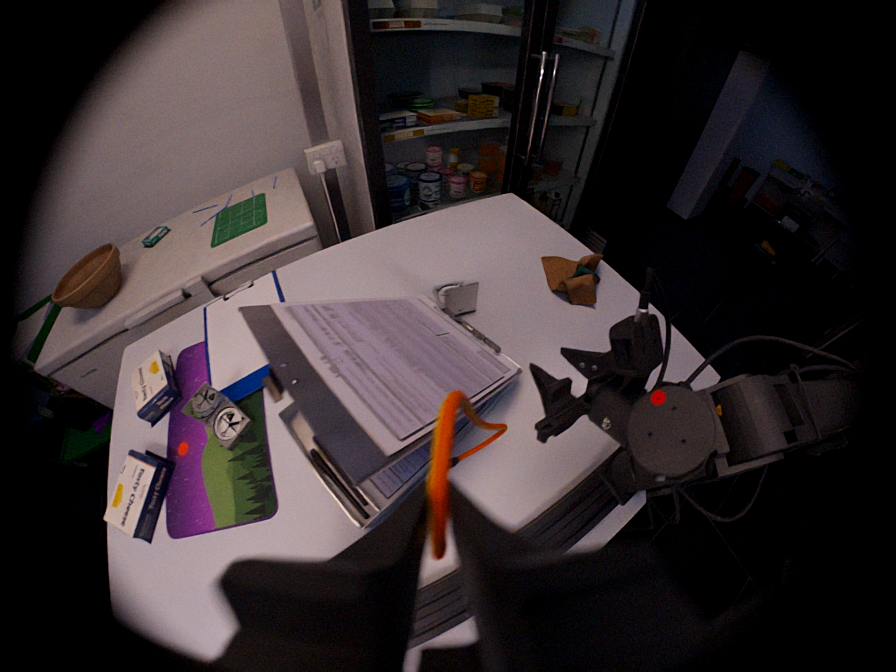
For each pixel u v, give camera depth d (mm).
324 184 778
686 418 143
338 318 325
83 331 550
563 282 549
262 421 419
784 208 1816
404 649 51
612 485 332
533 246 688
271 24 666
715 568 788
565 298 584
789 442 132
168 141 763
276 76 832
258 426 413
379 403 239
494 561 50
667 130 1009
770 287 1981
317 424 194
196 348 501
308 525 332
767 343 1552
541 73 642
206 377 462
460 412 284
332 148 715
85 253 788
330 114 871
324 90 811
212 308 567
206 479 351
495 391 350
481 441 413
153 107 641
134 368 466
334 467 376
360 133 653
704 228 2537
